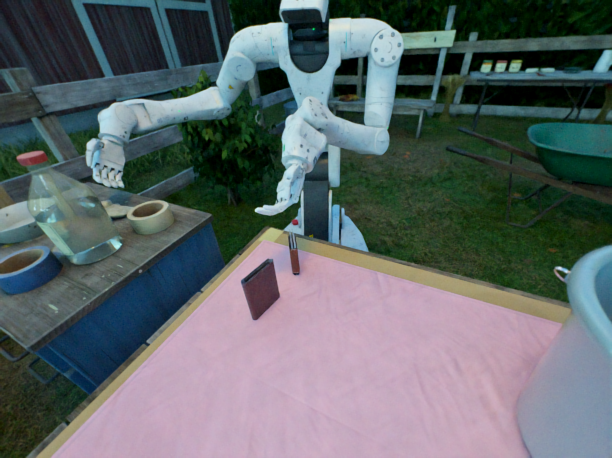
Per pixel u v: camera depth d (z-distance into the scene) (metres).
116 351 0.620
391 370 0.470
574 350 0.281
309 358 0.495
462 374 0.459
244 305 0.603
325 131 0.703
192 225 0.739
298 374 0.473
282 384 0.460
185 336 0.546
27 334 0.477
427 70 4.816
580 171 1.619
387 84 0.815
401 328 0.536
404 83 4.569
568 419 0.289
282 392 0.450
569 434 0.290
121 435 0.411
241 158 1.984
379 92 0.826
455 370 0.465
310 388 0.453
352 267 0.684
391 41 0.750
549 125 1.986
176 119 0.967
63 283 0.578
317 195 1.094
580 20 3.752
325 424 0.410
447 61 4.819
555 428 0.309
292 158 0.628
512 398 0.425
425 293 0.605
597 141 1.891
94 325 0.562
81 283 0.575
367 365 0.479
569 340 0.292
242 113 1.792
